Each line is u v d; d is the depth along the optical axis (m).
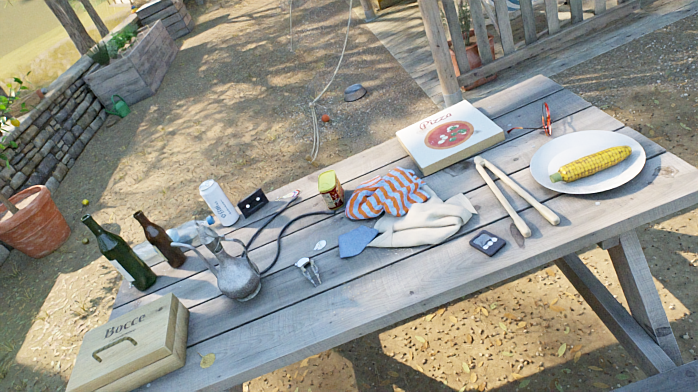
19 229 3.527
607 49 2.893
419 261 1.096
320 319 1.076
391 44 4.468
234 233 1.512
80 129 5.915
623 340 1.159
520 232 1.045
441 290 1.005
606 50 2.888
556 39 2.932
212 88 5.707
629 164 1.063
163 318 1.162
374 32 4.955
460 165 1.323
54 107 5.641
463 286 1.001
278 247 1.343
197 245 1.544
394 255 1.144
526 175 1.183
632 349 1.126
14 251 4.117
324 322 1.064
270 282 1.249
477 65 3.069
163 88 6.731
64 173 5.260
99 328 1.236
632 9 2.900
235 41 7.331
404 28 4.681
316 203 1.461
